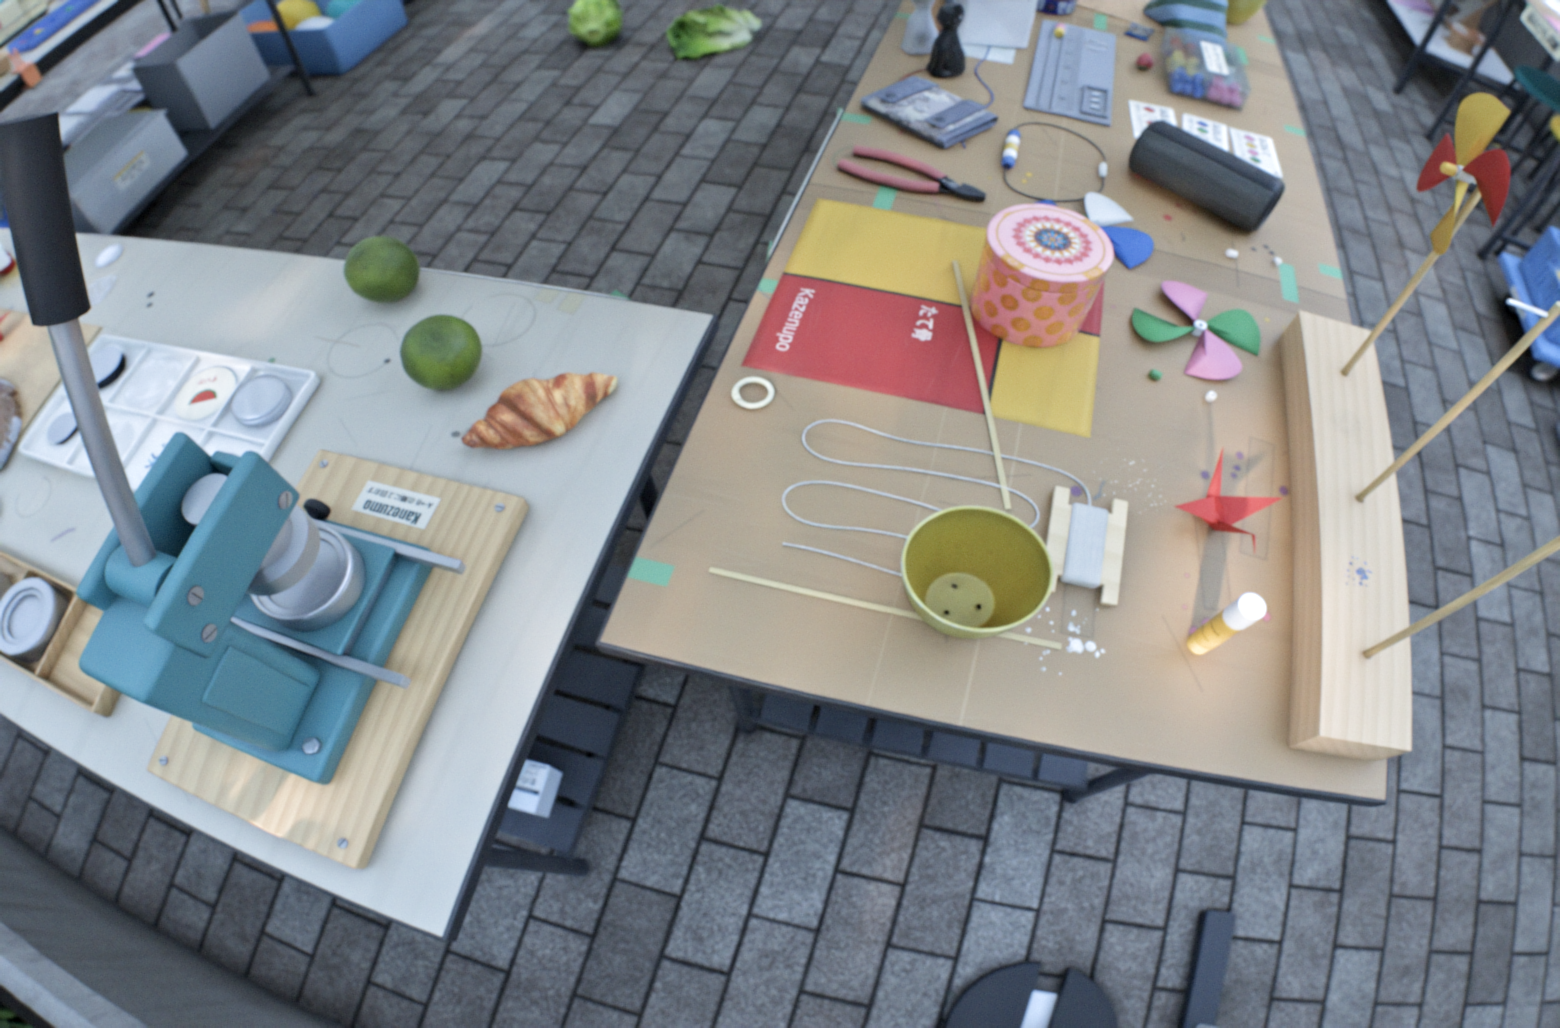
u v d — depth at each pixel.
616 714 1.123
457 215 1.835
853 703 0.565
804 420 0.685
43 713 0.524
